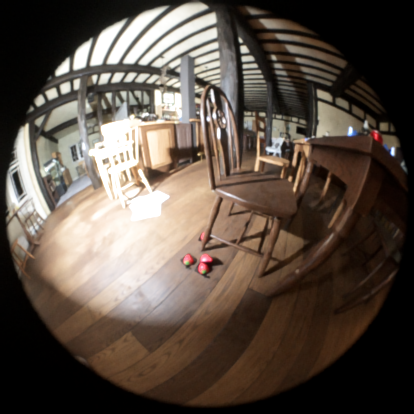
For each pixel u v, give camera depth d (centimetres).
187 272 59.8
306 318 24.4
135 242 76.1
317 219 89.0
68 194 182.3
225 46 33.2
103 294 36.7
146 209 112.0
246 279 54.4
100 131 178.9
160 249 72.8
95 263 53.1
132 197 135.5
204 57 119.3
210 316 38.3
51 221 77.8
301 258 58.5
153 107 273.3
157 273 57.7
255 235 81.8
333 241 15.1
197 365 14.6
